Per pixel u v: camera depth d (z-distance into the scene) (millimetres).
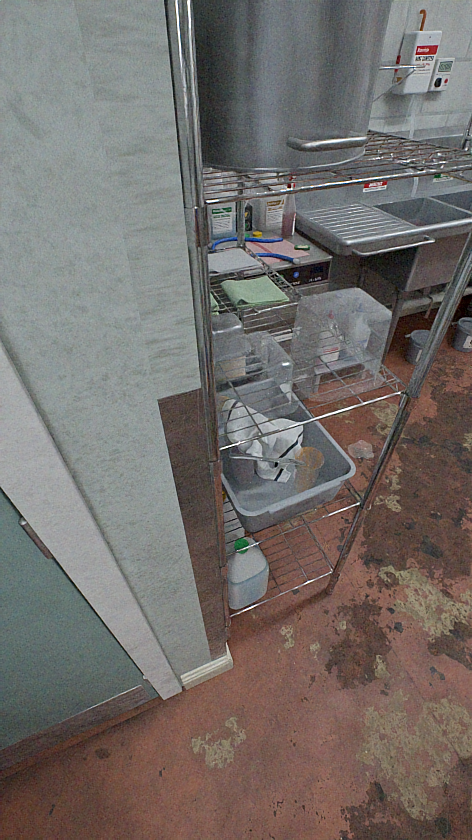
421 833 999
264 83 400
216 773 1087
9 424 344
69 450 408
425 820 1016
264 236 1800
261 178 438
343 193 2012
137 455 453
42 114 229
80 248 284
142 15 218
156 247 304
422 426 2054
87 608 653
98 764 1105
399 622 1362
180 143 323
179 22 272
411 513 1676
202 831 1008
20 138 232
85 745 1135
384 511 1685
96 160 253
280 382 1193
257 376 1246
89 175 257
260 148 440
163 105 248
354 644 1314
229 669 1267
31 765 1106
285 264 1567
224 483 921
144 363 372
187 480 520
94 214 273
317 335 1884
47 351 327
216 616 920
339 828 1008
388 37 1680
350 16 376
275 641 1325
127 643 787
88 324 325
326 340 2054
